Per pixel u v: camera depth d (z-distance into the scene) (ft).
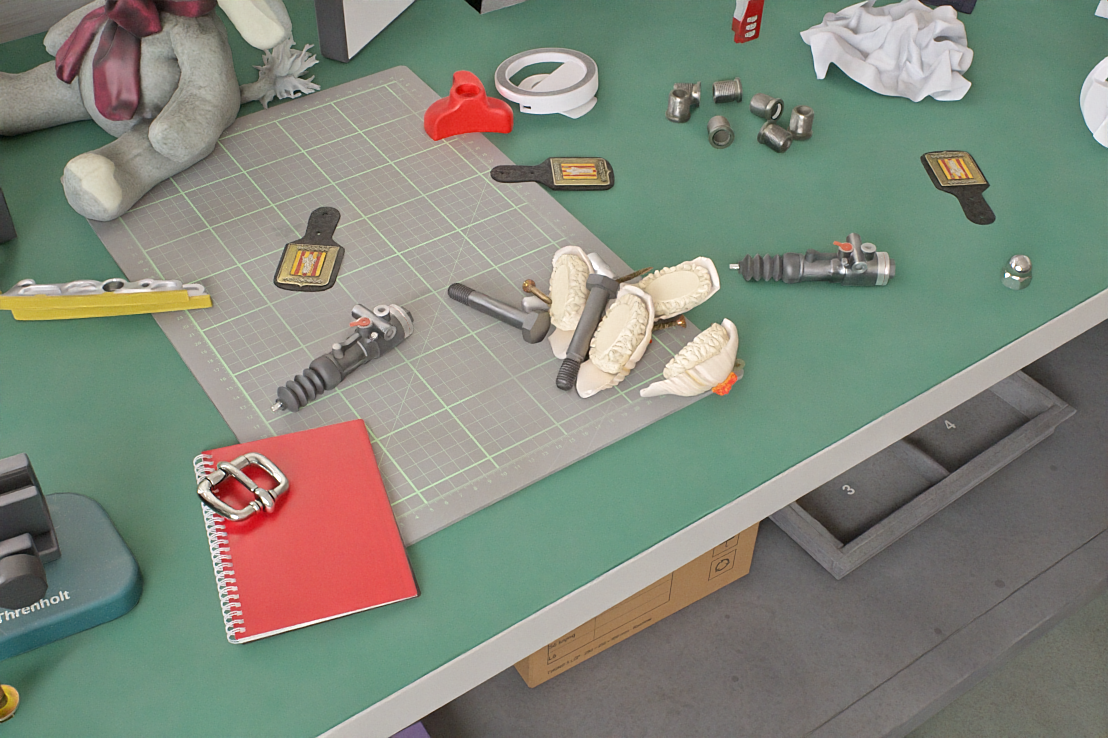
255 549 2.365
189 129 3.012
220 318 2.842
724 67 3.656
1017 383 5.577
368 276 2.954
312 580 2.319
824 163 3.330
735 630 4.836
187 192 3.167
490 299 2.831
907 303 2.943
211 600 2.319
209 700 2.174
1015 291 2.981
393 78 3.558
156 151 3.083
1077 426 5.634
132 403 2.665
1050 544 5.162
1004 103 3.553
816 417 2.678
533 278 2.962
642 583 2.496
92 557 2.292
